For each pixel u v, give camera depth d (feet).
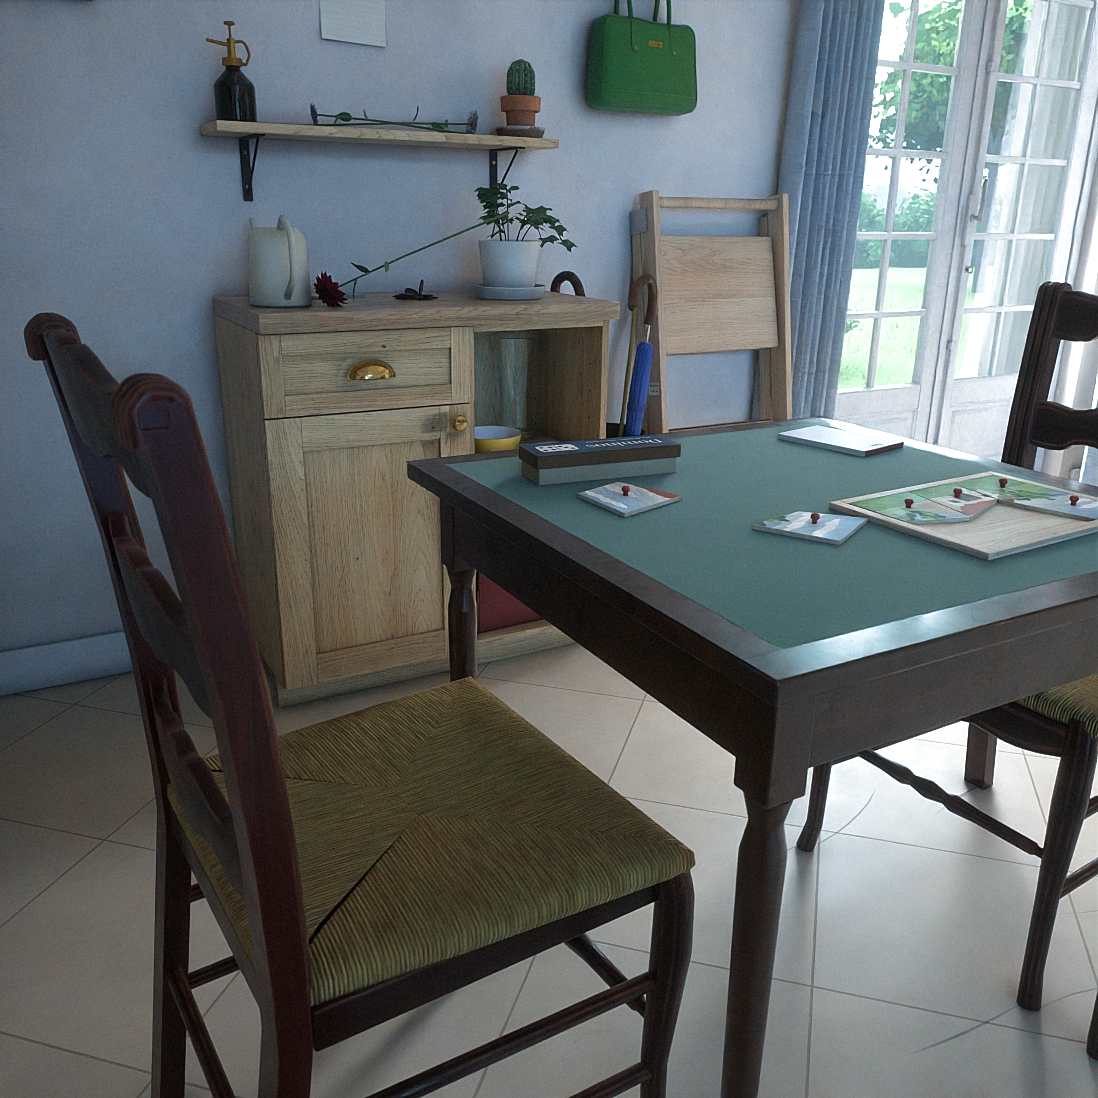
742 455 4.585
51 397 6.948
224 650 2.174
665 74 8.115
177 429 1.971
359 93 7.366
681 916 3.272
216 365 7.426
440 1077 2.998
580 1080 4.169
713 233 9.254
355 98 7.363
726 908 5.216
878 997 4.639
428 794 3.501
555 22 7.939
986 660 2.975
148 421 1.934
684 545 3.331
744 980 2.901
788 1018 4.509
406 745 3.800
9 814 5.911
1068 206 11.985
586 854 3.158
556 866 3.099
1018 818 6.042
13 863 5.474
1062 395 12.769
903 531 3.497
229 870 2.698
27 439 6.950
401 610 7.255
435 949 2.810
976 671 2.966
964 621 2.744
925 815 6.056
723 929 5.063
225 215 7.158
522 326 7.116
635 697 7.465
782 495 3.943
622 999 3.323
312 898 2.934
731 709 2.746
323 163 7.384
